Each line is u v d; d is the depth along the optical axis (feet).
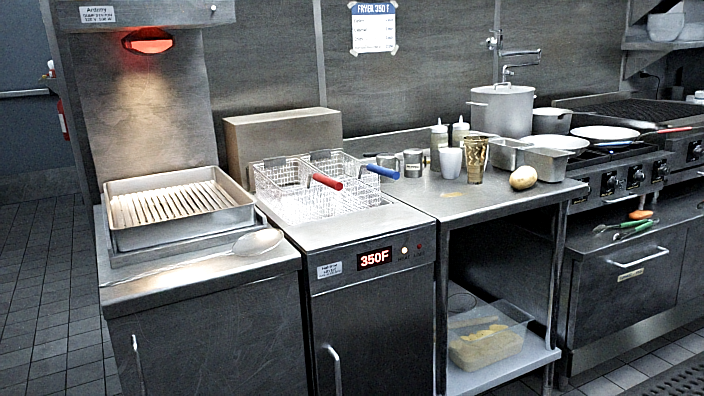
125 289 3.755
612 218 6.950
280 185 5.942
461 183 5.869
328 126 6.161
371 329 4.788
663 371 7.118
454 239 8.186
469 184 5.817
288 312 4.408
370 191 5.347
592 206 6.418
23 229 14.036
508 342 6.217
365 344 4.802
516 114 7.067
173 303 3.920
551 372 6.447
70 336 8.755
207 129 5.900
